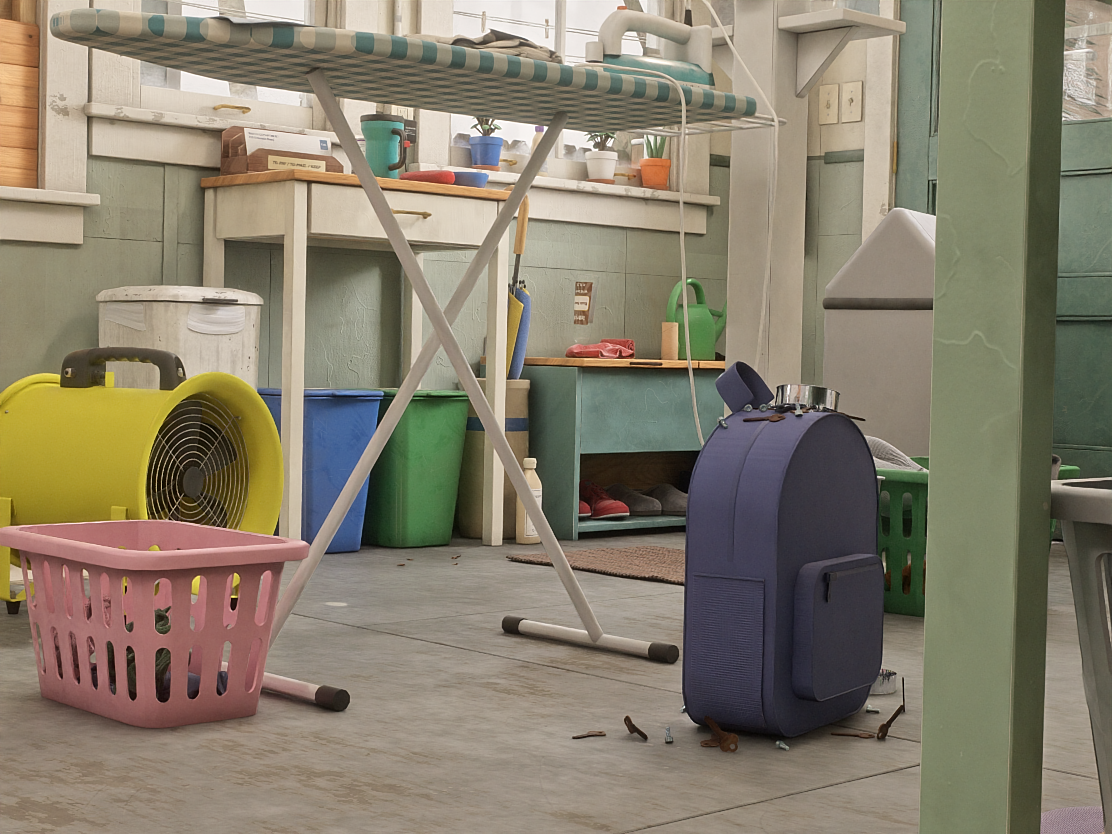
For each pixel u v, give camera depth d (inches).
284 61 95.73
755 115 114.98
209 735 86.10
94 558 86.64
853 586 91.14
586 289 192.72
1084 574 47.35
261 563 89.69
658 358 210.12
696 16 211.26
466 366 105.17
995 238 45.87
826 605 88.46
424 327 186.35
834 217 209.95
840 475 91.78
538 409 184.15
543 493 183.64
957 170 46.69
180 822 70.21
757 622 86.66
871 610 93.09
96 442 119.20
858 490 93.80
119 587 87.00
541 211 195.92
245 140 166.10
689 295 213.32
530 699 96.89
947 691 46.96
